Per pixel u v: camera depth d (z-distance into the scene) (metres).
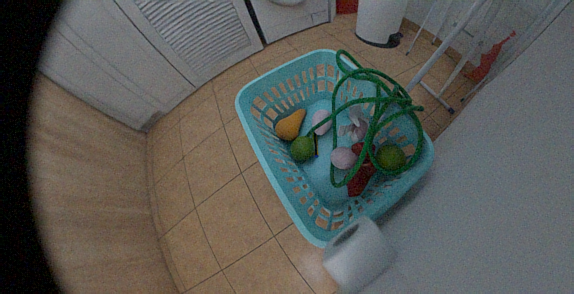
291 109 0.409
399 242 0.137
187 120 0.668
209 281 0.387
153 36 0.332
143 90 0.453
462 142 0.258
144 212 0.405
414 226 0.145
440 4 0.730
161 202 0.484
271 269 0.443
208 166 0.576
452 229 0.095
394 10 0.684
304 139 0.338
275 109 0.373
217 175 0.564
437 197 0.162
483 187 0.104
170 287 0.306
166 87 0.573
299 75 0.346
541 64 0.134
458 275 0.056
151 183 0.512
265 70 0.808
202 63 0.662
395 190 0.220
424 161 0.237
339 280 0.106
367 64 0.842
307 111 0.435
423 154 0.250
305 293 0.416
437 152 0.363
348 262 0.110
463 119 0.439
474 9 0.222
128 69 0.313
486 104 0.321
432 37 0.967
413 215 0.170
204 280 0.384
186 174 0.553
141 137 0.562
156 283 0.257
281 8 0.737
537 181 0.054
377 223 0.238
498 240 0.053
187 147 0.606
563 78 0.065
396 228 0.172
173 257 0.394
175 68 0.551
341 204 0.340
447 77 0.848
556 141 0.052
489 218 0.072
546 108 0.080
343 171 0.371
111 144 0.313
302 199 0.548
